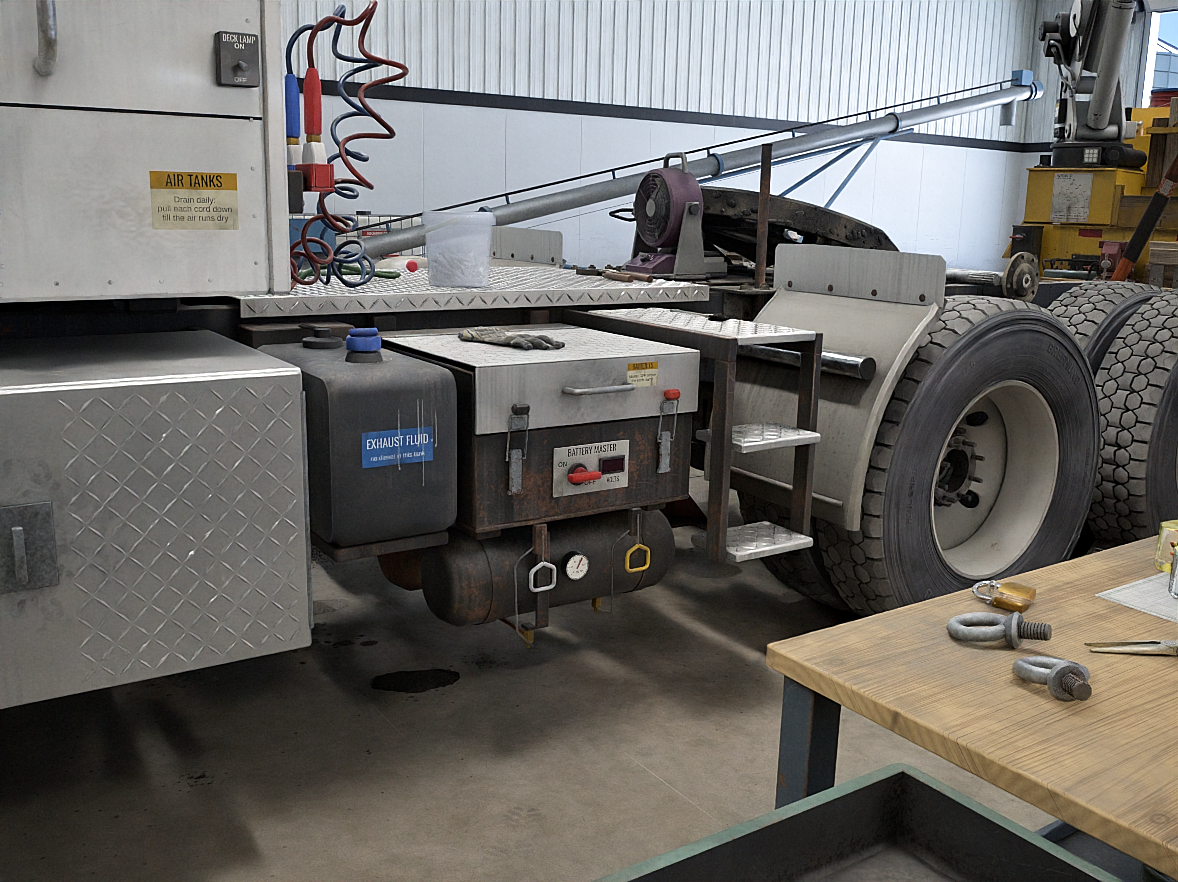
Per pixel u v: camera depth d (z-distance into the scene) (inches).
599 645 124.67
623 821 88.81
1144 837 27.27
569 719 106.42
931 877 30.35
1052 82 783.25
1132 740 32.22
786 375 117.29
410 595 139.04
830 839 30.52
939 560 117.62
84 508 67.14
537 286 119.63
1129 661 38.06
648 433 97.39
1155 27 722.06
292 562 75.63
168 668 72.09
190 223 73.95
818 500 110.61
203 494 71.20
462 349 94.74
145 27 69.97
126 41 69.51
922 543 114.37
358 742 100.73
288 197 78.57
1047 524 128.18
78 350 79.73
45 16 64.03
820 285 121.23
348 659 119.04
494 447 88.62
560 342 96.82
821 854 30.42
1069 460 127.72
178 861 81.58
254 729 102.60
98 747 98.23
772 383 118.48
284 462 73.91
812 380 103.85
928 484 113.41
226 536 72.62
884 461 109.73
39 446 64.99
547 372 89.55
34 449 64.87
